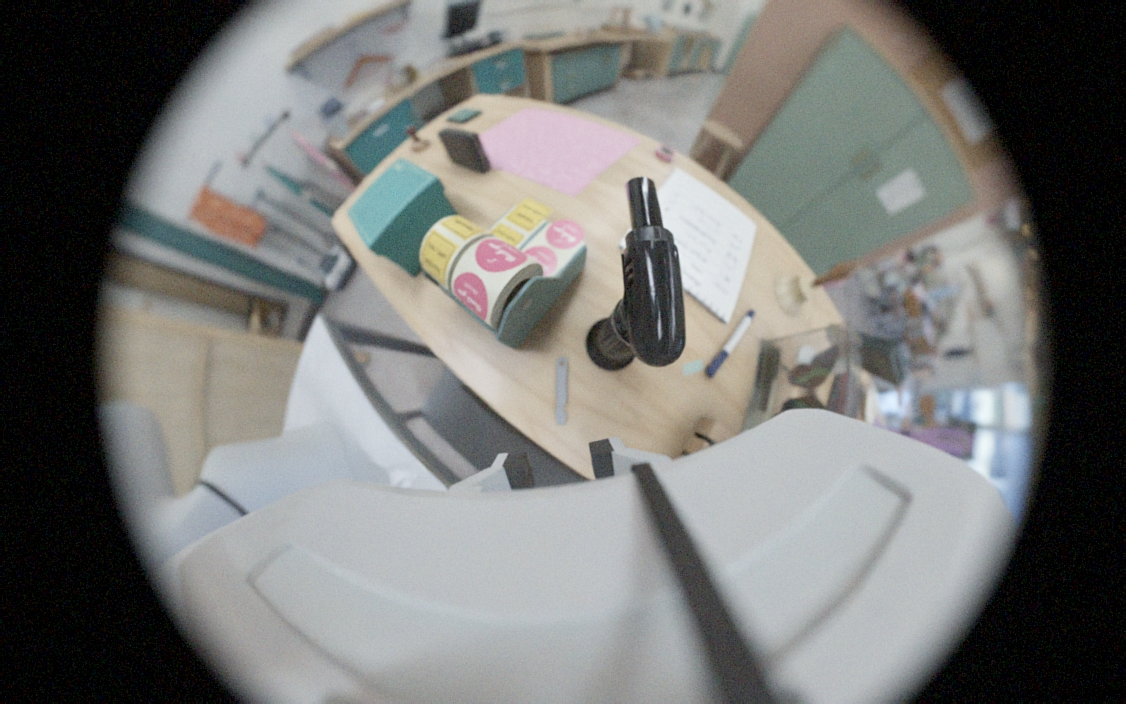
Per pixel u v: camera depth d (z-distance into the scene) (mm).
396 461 246
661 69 1618
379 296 1218
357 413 251
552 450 258
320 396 251
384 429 251
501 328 180
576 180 300
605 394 266
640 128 1445
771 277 291
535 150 309
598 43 916
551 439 260
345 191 869
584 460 258
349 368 266
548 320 274
